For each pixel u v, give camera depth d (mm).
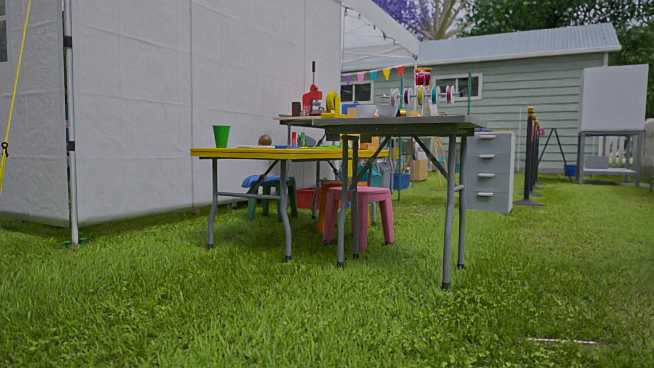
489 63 9330
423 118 1495
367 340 1110
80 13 2120
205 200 2955
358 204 2120
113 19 2281
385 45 7611
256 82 3400
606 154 8455
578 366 1016
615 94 6307
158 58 2549
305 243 2270
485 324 1246
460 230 1806
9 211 2384
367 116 1664
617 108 6306
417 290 1510
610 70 6317
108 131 2285
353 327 1193
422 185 5761
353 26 7272
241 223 2894
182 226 2699
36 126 2219
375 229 2602
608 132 6388
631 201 4395
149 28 2484
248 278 1603
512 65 9132
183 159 2760
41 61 2166
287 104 3810
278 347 1066
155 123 2551
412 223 2873
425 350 1047
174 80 2665
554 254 2130
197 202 2888
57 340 1127
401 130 1567
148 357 1042
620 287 1575
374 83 10551
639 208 3815
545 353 1089
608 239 2470
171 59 2636
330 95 1687
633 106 6217
